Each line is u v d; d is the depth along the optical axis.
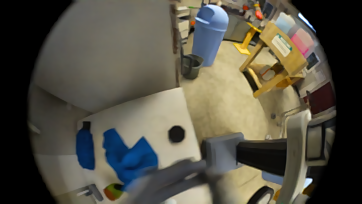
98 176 0.237
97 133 0.299
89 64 0.156
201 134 1.160
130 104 0.338
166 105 0.337
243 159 0.699
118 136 0.286
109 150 0.230
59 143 0.126
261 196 0.616
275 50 0.534
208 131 1.170
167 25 0.157
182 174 0.070
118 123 0.315
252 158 0.568
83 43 0.085
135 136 0.304
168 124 0.317
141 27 0.141
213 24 0.681
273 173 0.291
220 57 1.566
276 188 0.721
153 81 0.383
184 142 0.301
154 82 0.392
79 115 0.338
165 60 0.283
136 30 0.144
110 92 0.340
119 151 0.240
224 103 1.281
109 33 0.113
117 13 0.075
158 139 0.303
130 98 0.458
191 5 1.090
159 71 0.331
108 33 0.112
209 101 1.286
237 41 1.815
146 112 0.329
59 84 0.104
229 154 0.841
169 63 0.303
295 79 0.850
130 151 0.257
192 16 1.416
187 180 0.077
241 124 1.192
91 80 0.217
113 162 0.242
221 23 0.646
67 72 0.108
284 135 1.098
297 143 0.105
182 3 1.020
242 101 1.296
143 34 0.163
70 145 0.208
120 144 0.276
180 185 0.071
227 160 0.822
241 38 1.622
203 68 1.458
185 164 0.076
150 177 0.051
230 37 1.639
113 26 0.102
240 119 1.213
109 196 0.149
